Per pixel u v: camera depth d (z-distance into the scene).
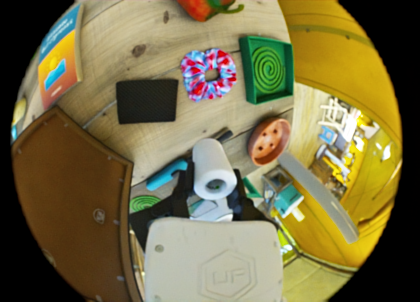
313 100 1.504
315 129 2.054
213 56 0.166
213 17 0.133
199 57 0.162
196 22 0.133
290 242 2.227
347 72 0.357
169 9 0.103
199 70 0.173
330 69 0.521
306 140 2.094
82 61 0.093
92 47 0.089
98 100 0.147
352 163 2.524
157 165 0.265
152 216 0.083
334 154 2.907
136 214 0.078
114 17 0.073
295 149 2.058
